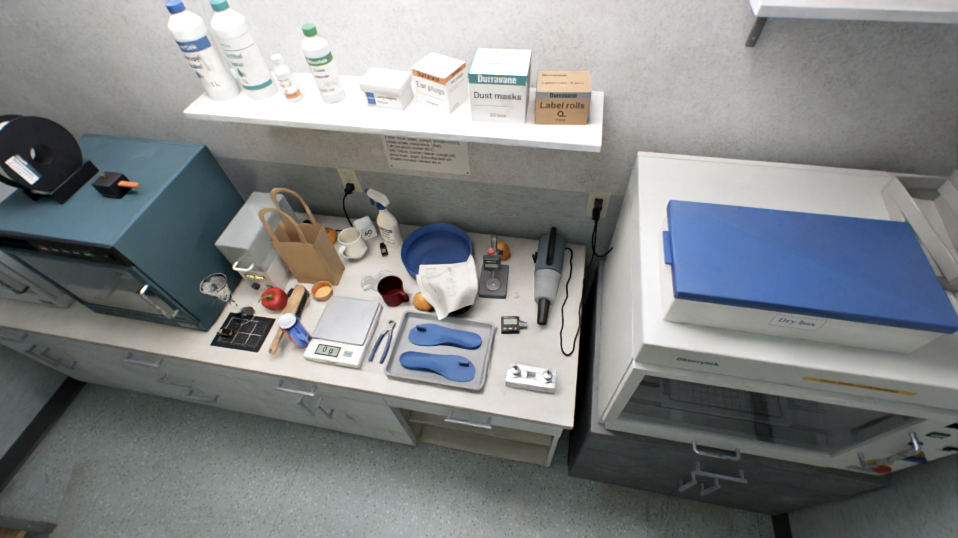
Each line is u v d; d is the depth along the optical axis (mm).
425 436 1917
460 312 1468
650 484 1663
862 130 1109
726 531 1734
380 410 1550
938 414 841
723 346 846
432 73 1058
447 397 1300
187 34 1063
